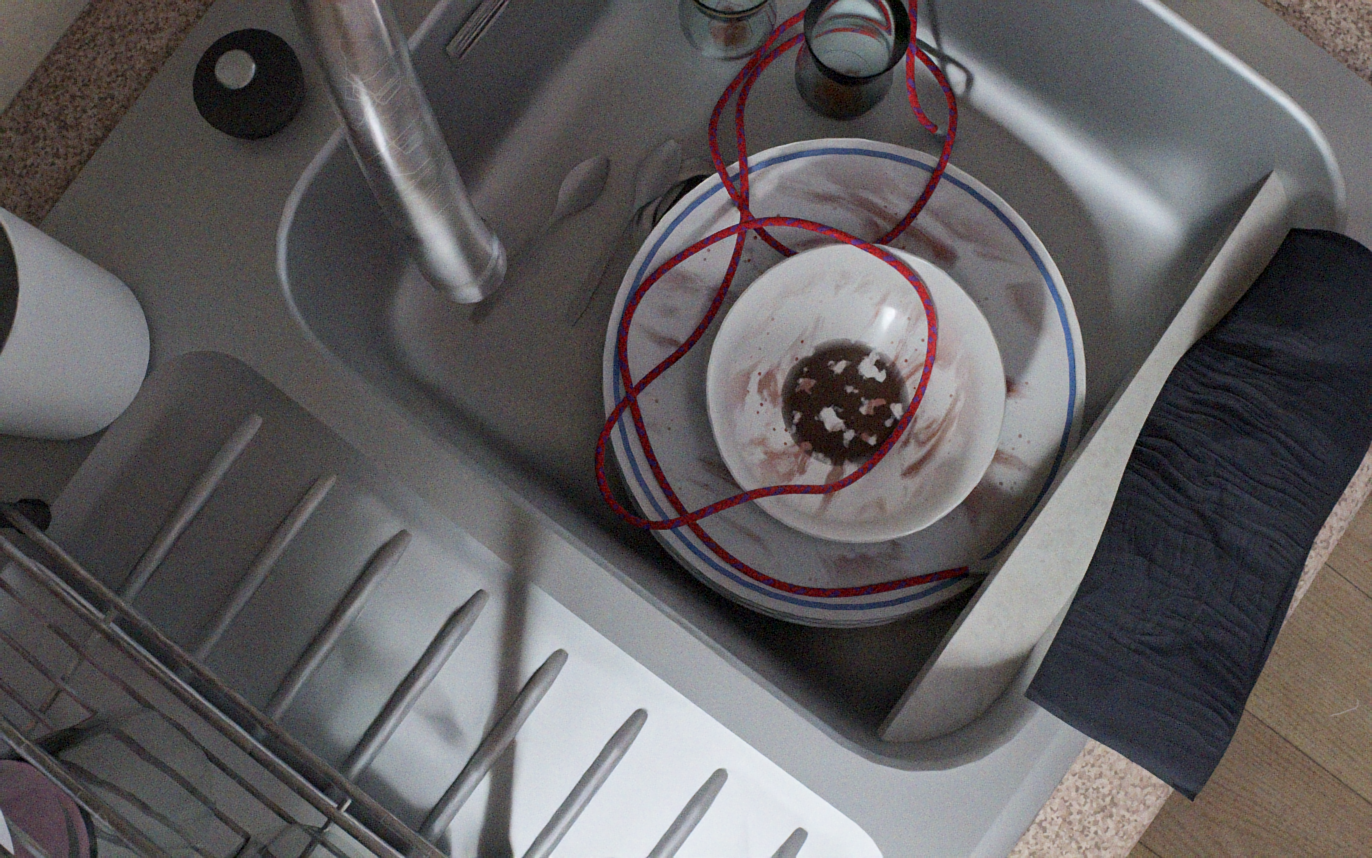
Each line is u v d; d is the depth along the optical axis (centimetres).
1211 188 67.1
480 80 66.1
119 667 55.0
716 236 68.0
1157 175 69.9
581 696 55.6
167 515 56.5
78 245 57.0
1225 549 54.8
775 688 55.1
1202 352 56.6
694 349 70.0
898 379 69.5
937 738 58.6
